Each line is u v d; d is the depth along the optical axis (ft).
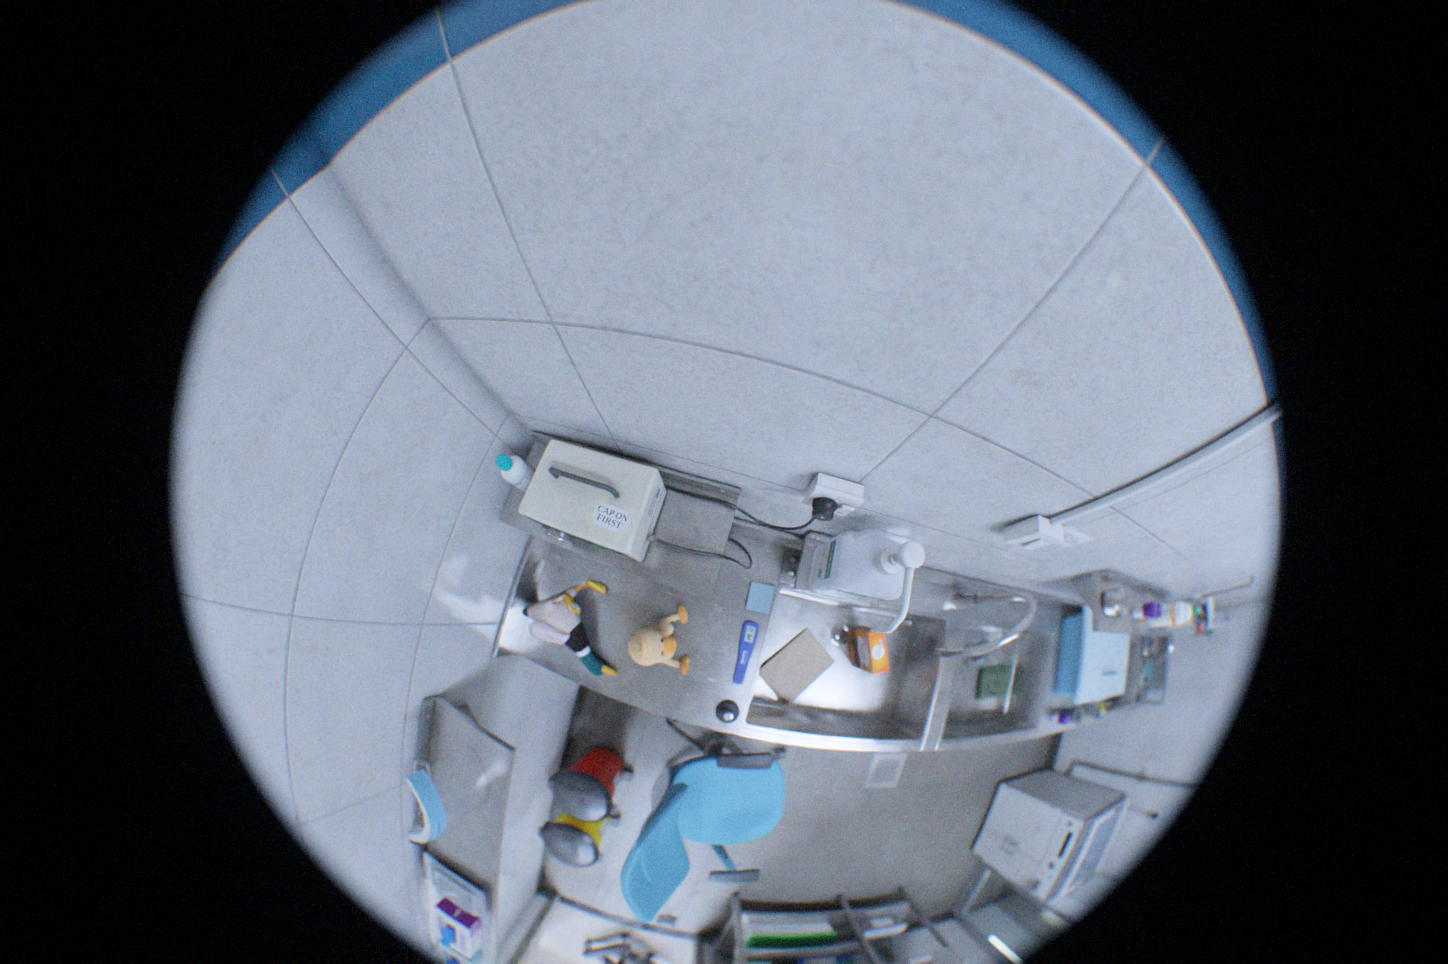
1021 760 4.076
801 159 0.403
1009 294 0.476
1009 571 2.201
